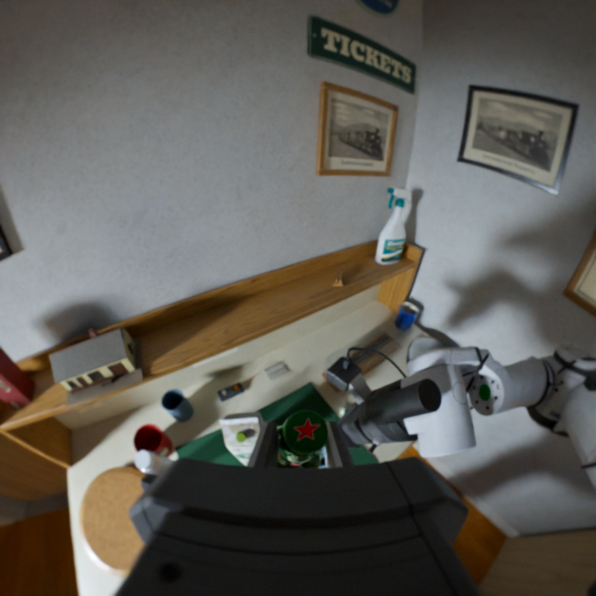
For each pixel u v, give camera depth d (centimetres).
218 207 45.8
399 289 90.1
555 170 32.6
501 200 50.3
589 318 32.9
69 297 33.9
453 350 22.4
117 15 13.5
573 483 30.3
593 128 19.1
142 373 37.1
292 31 30.6
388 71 46.5
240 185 45.9
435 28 37.8
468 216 61.7
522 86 29.4
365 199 69.8
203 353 43.3
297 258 66.6
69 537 41.6
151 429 47.0
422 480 5.1
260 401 62.4
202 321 51.1
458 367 21.4
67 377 27.8
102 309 40.0
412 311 87.7
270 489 5.3
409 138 66.1
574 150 25.9
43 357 31.4
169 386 59.0
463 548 55.1
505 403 18.8
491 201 53.2
